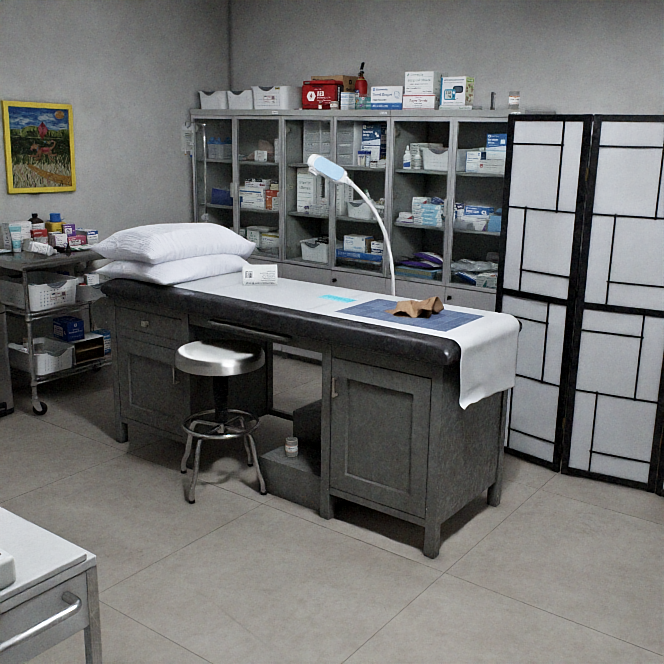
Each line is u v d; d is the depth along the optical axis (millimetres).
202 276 3927
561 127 3568
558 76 4564
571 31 4474
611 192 3483
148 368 3908
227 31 5929
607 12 4342
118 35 5169
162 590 2847
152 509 3439
